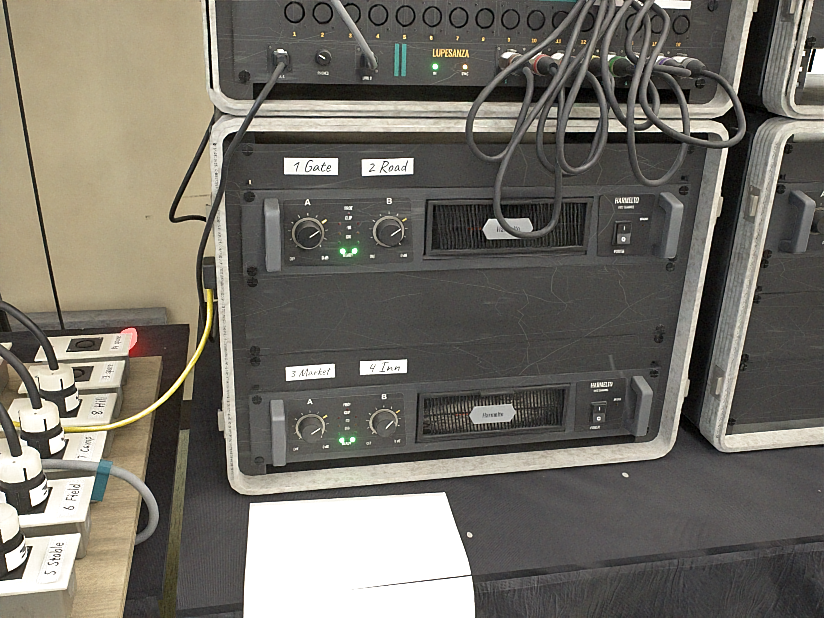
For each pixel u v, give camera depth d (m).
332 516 0.868
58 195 2.241
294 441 0.900
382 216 0.825
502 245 0.866
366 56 0.699
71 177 2.231
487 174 0.836
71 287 2.342
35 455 0.742
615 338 0.943
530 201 0.844
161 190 2.294
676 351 0.962
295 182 0.797
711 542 0.852
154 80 2.184
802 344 1.005
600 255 0.895
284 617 0.742
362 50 0.764
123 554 0.774
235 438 0.858
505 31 0.785
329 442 0.910
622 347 0.950
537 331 0.918
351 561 0.794
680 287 0.939
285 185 0.796
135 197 2.286
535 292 0.899
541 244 0.888
